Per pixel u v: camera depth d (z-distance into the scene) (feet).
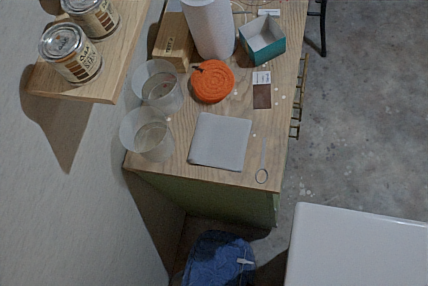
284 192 5.415
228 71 3.305
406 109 5.601
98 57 1.949
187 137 3.227
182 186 3.642
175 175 3.112
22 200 2.148
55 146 2.371
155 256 4.462
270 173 2.986
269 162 3.022
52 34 1.850
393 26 6.185
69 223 2.635
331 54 6.169
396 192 5.166
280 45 3.261
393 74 5.853
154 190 4.143
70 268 2.724
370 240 2.365
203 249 4.413
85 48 1.819
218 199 3.898
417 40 6.015
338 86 5.925
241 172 3.028
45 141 2.273
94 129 2.787
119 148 3.212
